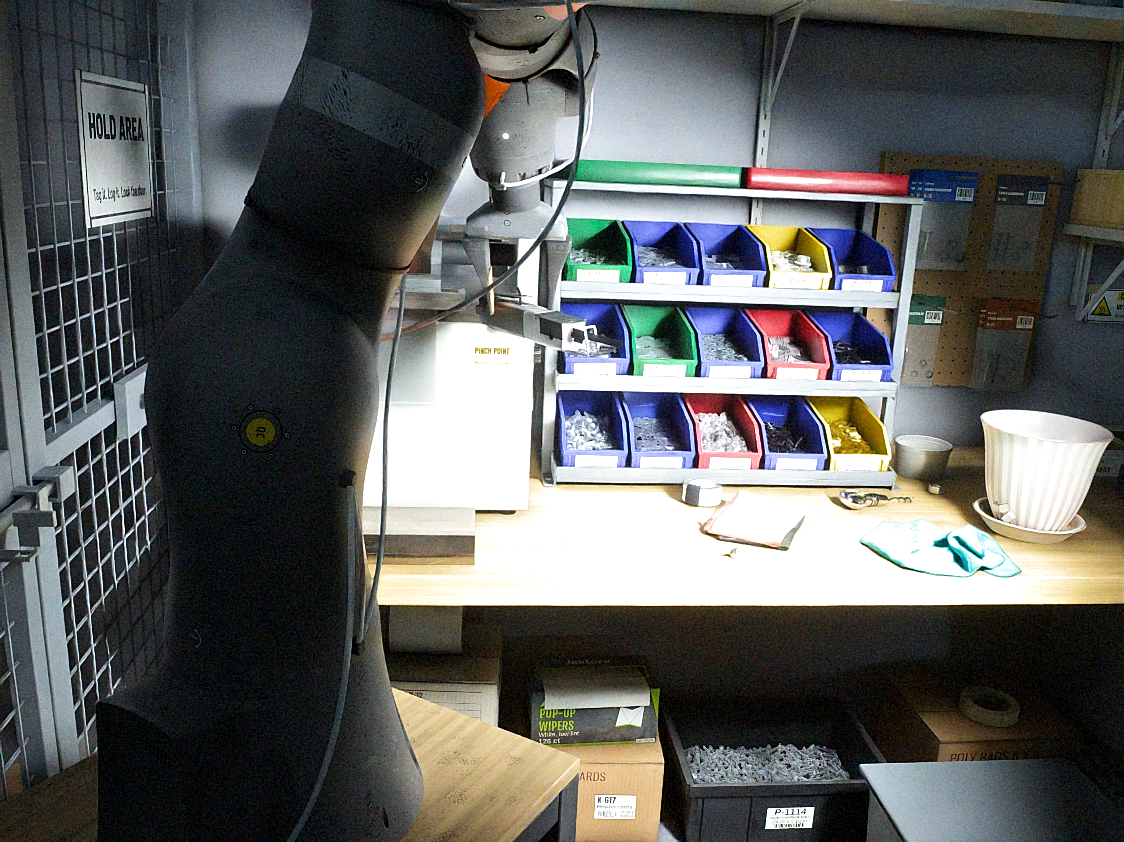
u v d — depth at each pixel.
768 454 1.633
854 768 1.960
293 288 0.700
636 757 1.782
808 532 1.466
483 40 0.831
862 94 1.787
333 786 0.734
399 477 1.437
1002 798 1.596
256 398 0.628
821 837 1.814
